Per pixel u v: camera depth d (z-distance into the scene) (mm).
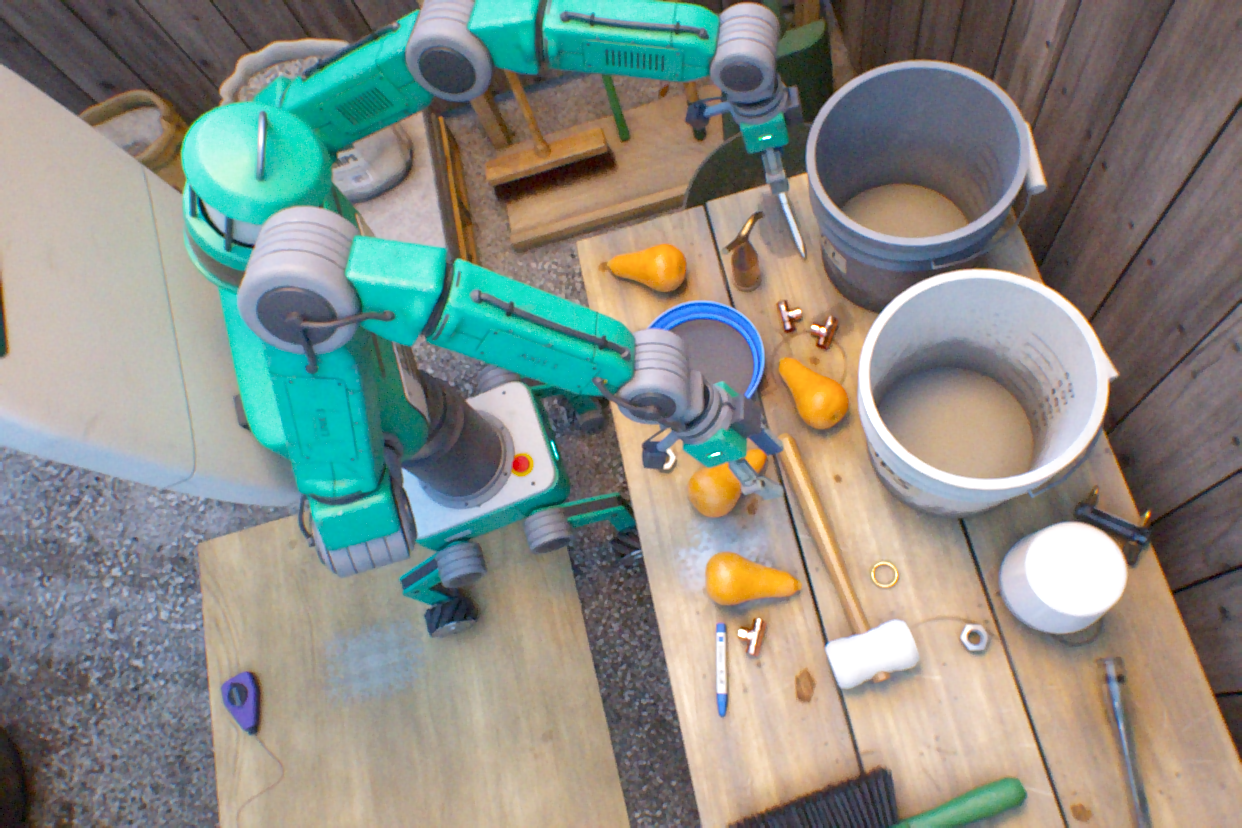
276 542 2241
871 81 1138
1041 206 1361
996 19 1348
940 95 1157
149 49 2105
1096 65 1092
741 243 1224
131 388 941
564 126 2466
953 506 1105
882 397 1247
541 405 1862
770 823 1061
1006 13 1307
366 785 2019
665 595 1227
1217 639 1168
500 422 1774
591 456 2164
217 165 847
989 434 1205
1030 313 1051
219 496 1069
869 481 1222
